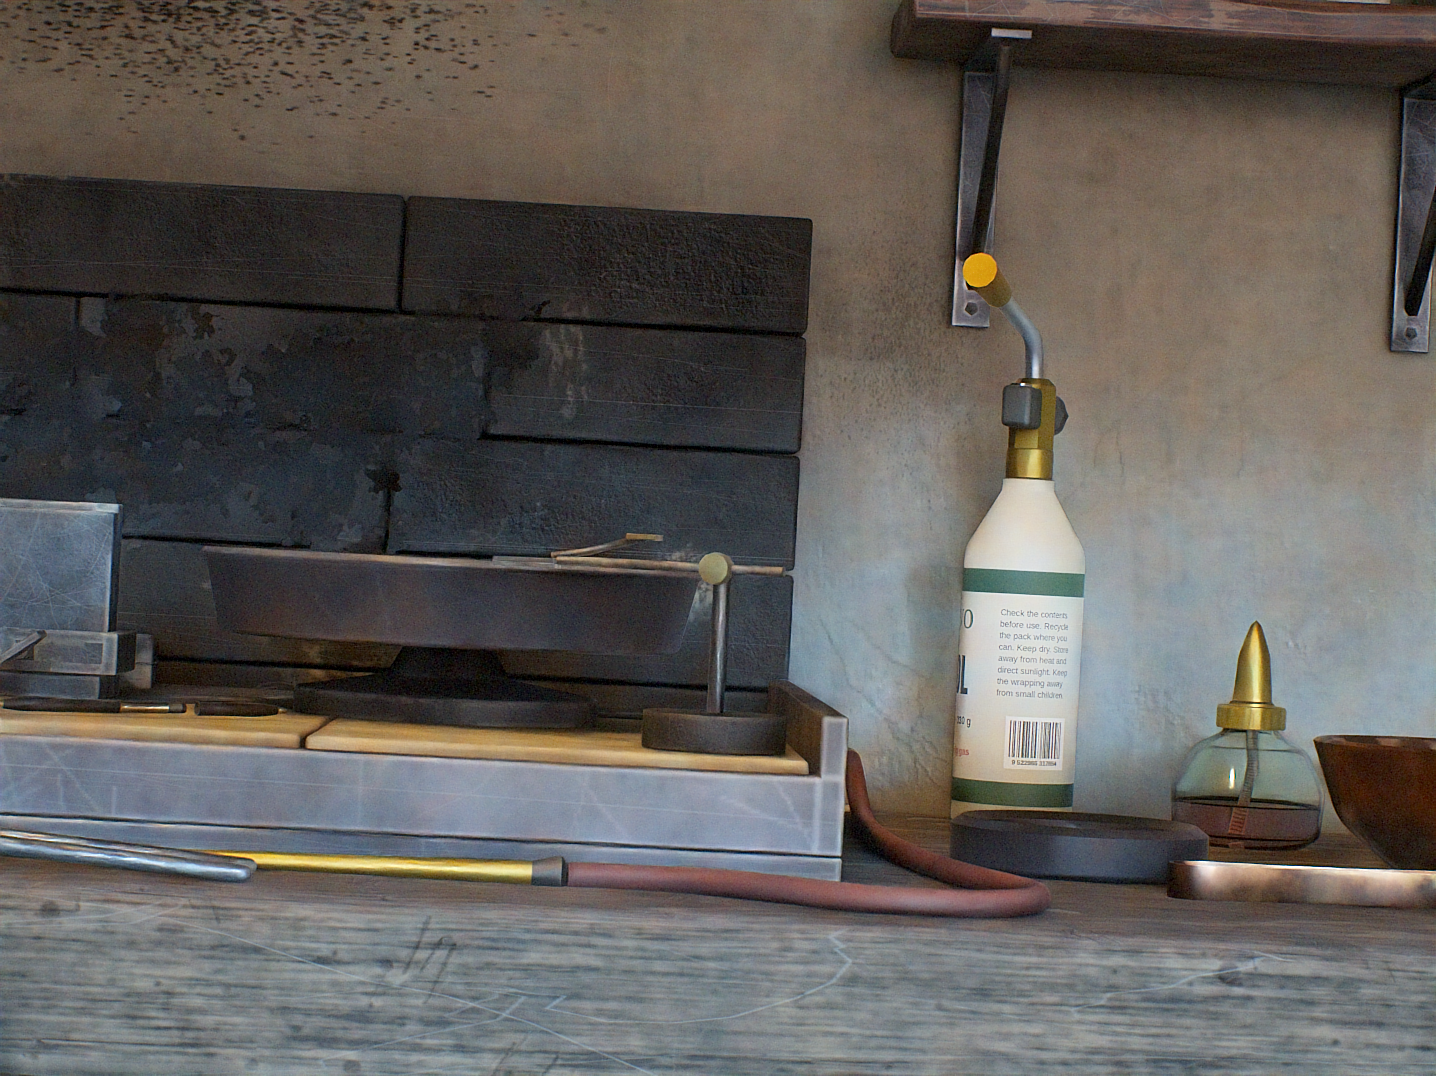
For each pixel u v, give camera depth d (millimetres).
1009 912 1367
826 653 1973
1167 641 1980
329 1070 1316
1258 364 1983
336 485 1910
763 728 1503
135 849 1369
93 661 1650
